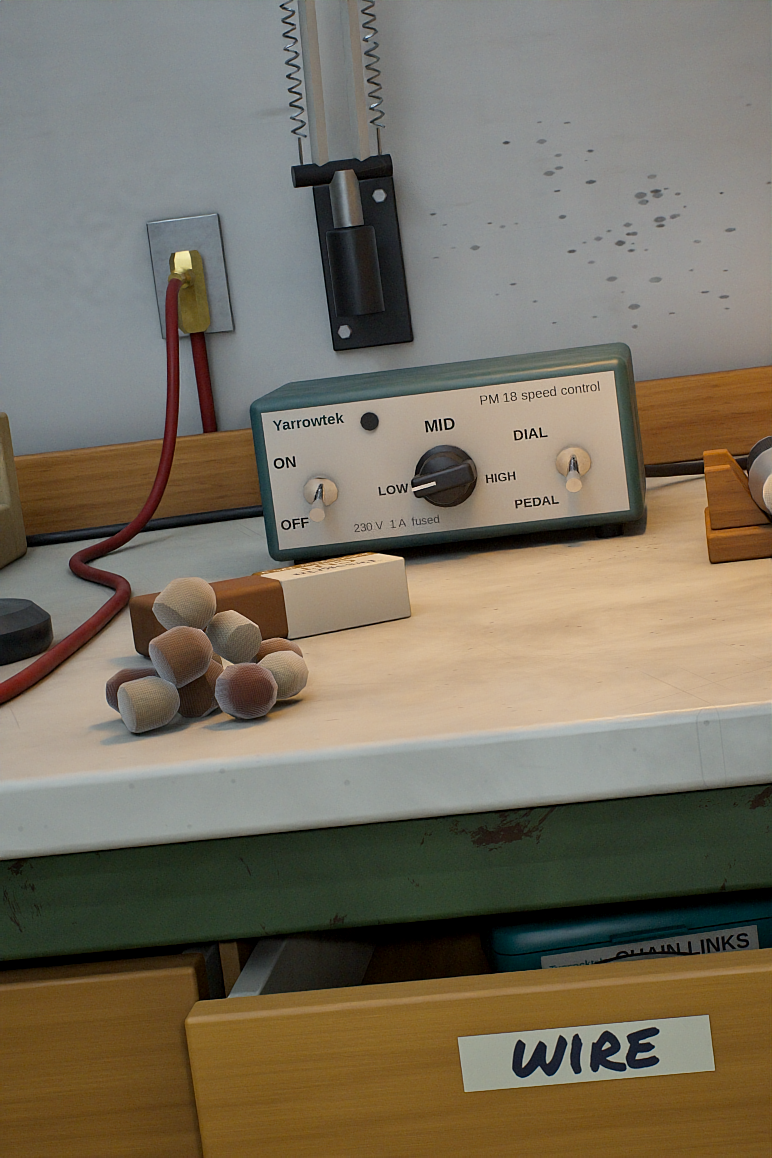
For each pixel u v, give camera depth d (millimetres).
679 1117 739
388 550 1204
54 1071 812
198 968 808
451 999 741
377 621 991
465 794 769
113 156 1446
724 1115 737
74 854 807
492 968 980
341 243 1384
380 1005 744
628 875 790
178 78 1435
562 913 965
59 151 1448
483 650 903
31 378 1469
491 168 1425
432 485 1126
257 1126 753
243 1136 754
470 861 794
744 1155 738
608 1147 742
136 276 1454
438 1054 744
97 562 1303
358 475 1150
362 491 1151
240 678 822
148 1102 810
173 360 1364
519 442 1140
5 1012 811
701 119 1409
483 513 1147
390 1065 746
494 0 1411
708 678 801
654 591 984
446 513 1148
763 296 1419
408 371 1213
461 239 1432
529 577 1061
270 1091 751
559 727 764
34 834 785
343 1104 749
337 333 1441
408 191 1431
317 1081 749
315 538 1156
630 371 1177
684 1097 738
